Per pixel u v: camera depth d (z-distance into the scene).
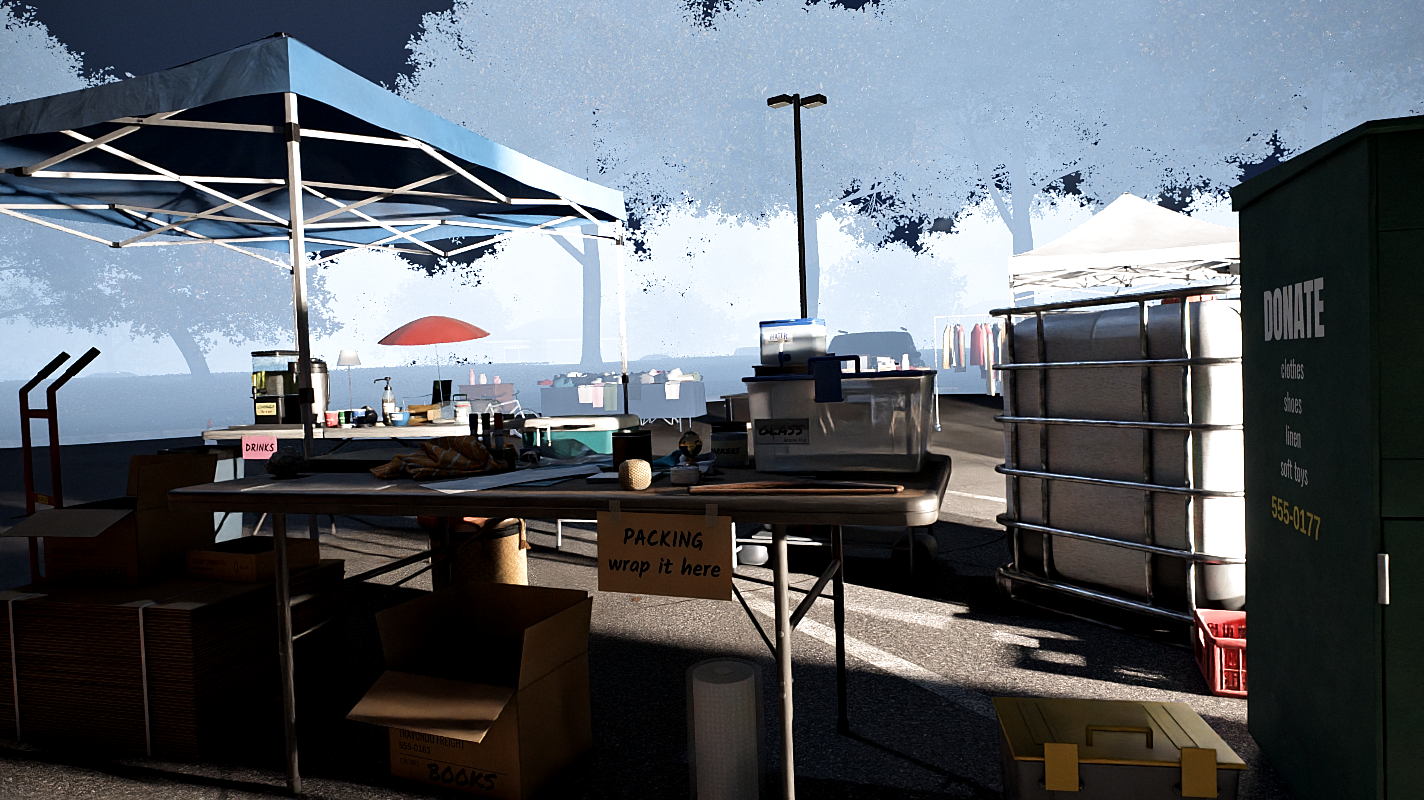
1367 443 1.364
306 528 5.723
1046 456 3.188
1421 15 20.461
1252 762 1.972
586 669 2.160
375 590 3.932
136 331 28.200
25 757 2.254
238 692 2.324
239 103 5.277
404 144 3.851
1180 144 27.358
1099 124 28.322
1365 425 1.369
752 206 27.431
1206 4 23.836
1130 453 2.887
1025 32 27.932
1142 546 2.827
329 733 2.334
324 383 4.905
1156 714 1.743
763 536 3.979
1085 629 2.981
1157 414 2.792
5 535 2.419
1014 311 3.263
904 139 29.647
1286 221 1.699
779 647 1.603
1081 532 3.078
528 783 1.929
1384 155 1.328
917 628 3.063
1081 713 1.762
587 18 28.613
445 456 2.071
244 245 6.597
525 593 2.256
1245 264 1.973
